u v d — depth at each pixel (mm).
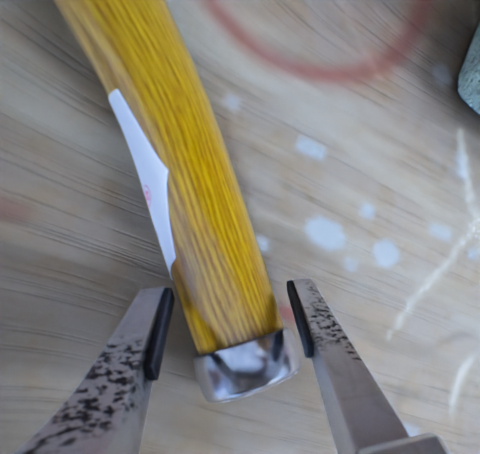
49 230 91
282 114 112
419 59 130
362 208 120
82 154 94
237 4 109
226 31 108
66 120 94
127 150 97
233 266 80
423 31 131
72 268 92
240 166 107
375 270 120
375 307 120
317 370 73
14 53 93
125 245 96
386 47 126
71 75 95
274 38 112
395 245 123
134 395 57
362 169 121
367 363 118
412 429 122
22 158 91
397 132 126
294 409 109
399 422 54
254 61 110
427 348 126
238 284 80
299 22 115
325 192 116
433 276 128
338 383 61
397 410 121
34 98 93
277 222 110
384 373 120
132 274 96
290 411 109
